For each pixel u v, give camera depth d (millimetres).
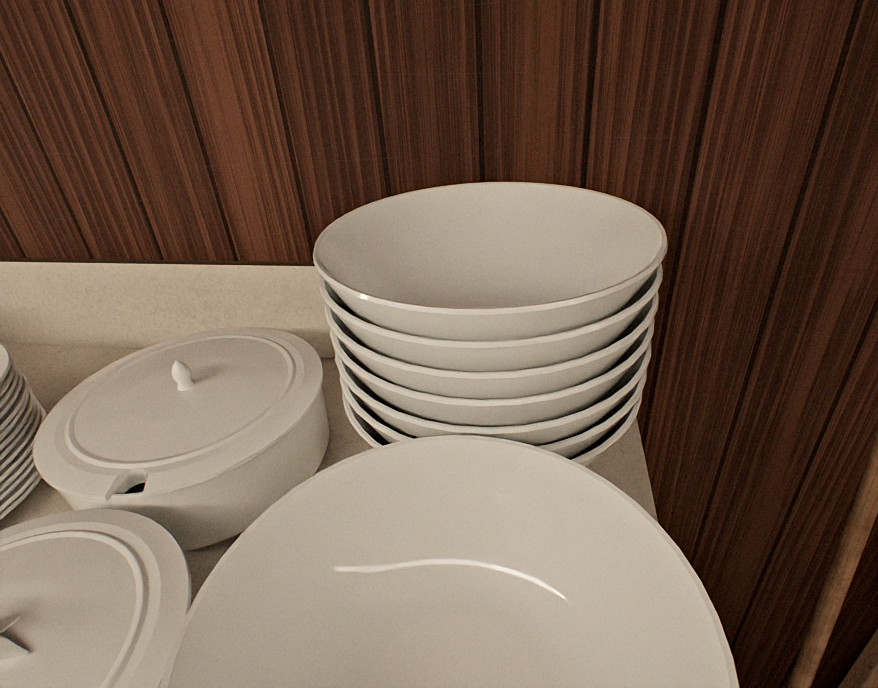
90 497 380
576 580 283
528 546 303
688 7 510
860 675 912
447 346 299
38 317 734
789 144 558
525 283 486
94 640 280
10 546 338
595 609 271
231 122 643
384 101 601
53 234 777
